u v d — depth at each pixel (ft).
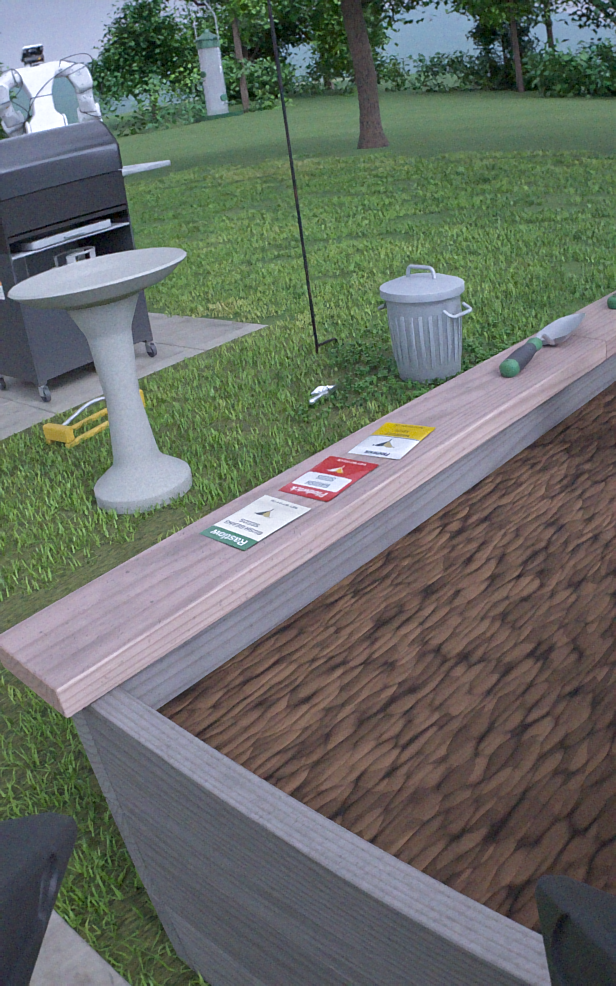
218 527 3.267
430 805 2.391
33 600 6.647
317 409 9.571
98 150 10.766
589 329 4.953
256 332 12.751
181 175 48.967
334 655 3.106
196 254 19.996
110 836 4.287
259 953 2.650
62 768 4.844
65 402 11.147
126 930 3.732
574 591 3.250
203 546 3.159
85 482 8.625
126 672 2.670
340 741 2.693
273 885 2.235
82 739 2.847
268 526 3.210
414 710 2.779
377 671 2.990
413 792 2.448
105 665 2.599
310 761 2.626
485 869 2.145
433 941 1.750
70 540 7.506
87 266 7.845
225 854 2.377
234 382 10.588
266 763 2.641
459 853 2.211
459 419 3.923
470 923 1.724
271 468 8.261
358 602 3.393
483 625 3.144
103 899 3.835
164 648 2.771
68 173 10.533
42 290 7.426
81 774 4.784
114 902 3.898
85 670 2.552
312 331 12.475
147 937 3.687
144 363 12.225
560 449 4.400
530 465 4.276
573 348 4.661
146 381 11.186
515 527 3.749
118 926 3.756
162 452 9.052
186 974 3.477
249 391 10.334
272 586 3.252
